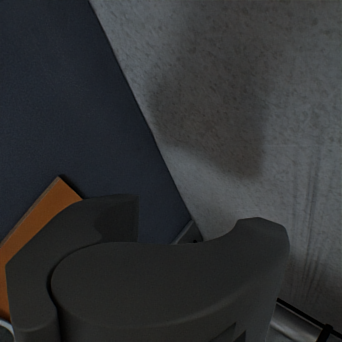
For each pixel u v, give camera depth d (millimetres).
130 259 96
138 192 386
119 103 311
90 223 118
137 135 347
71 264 89
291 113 196
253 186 302
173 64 240
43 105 250
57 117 265
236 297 82
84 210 130
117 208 147
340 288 337
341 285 330
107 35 267
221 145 285
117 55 283
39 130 256
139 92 311
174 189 441
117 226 150
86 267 89
